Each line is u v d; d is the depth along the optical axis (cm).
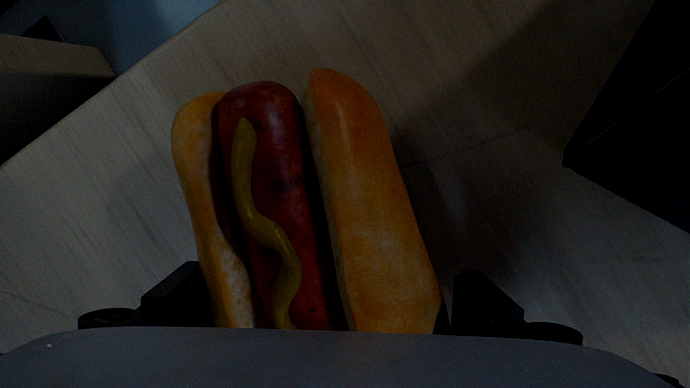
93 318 11.2
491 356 7.5
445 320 14.0
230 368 6.4
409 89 16.1
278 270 13.0
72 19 29.9
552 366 7.3
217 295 13.5
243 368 6.5
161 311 11.6
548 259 16.4
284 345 7.5
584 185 15.8
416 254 13.8
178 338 7.9
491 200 16.3
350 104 12.3
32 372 6.5
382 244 12.8
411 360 7.1
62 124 18.0
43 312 19.5
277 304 12.7
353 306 12.6
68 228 18.7
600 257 16.1
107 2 29.4
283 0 16.2
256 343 7.6
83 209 18.5
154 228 18.2
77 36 30.0
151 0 29.0
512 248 16.5
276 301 12.7
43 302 19.4
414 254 13.7
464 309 14.3
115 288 18.8
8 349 20.0
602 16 14.9
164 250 18.3
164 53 17.0
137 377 6.2
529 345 8.4
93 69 28.2
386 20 15.8
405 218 13.7
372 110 13.0
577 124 15.5
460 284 14.9
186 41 16.9
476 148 16.1
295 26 16.3
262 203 12.6
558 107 15.5
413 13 15.7
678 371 16.4
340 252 12.4
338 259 12.5
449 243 16.7
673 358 16.3
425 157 16.4
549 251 16.3
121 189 18.1
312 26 16.2
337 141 12.1
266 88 12.6
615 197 15.7
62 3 29.8
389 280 12.9
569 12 15.0
